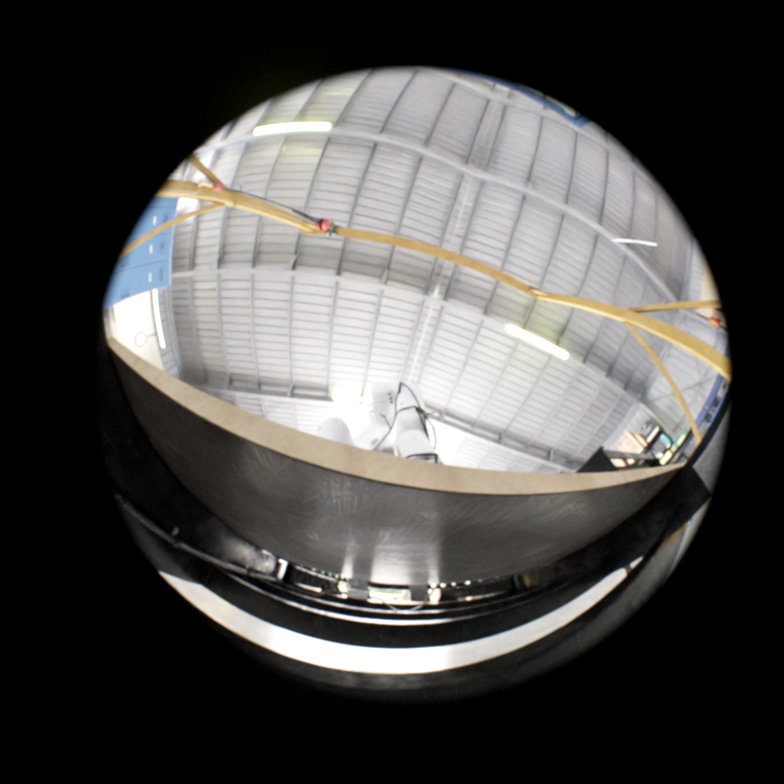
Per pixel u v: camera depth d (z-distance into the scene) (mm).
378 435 568
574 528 158
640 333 2500
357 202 2378
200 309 2438
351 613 367
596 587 751
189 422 64
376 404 560
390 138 1538
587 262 2466
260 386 3878
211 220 1566
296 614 181
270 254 2496
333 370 4243
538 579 598
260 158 1218
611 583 586
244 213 1821
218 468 87
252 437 67
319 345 3803
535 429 4459
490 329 3812
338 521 103
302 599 354
